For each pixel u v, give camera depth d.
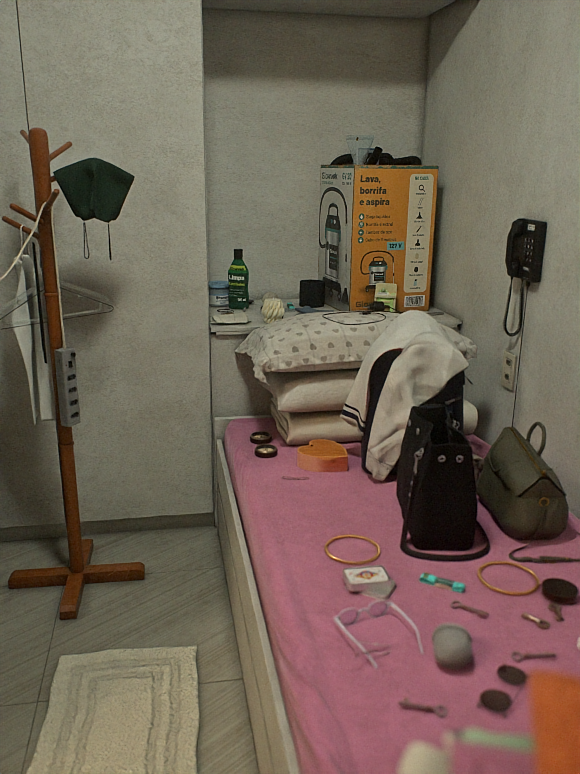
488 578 1.620
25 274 2.232
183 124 2.380
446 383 2.065
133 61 2.297
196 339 2.606
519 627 1.448
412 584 1.594
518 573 1.642
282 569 1.636
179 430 2.699
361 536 1.785
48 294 2.162
